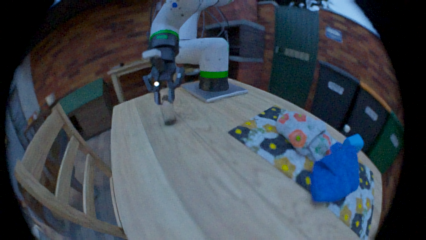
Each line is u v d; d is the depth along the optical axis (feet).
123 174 0.779
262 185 0.706
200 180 0.765
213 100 1.643
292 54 9.648
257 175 0.769
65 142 1.707
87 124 4.339
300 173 0.716
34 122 1.939
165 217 0.568
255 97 1.784
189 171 0.821
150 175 0.789
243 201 0.636
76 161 3.523
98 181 2.993
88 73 4.572
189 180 0.766
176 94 1.928
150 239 0.453
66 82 3.706
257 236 0.459
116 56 5.206
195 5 0.717
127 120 1.378
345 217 0.309
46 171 1.012
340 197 0.402
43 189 0.252
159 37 0.919
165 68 1.032
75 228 1.414
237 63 8.556
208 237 0.483
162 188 0.716
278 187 0.677
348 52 1.979
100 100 4.319
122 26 4.238
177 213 0.592
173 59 1.048
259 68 7.191
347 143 0.741
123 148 0.996
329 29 2.184
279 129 1.016
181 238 0.477
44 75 2.038
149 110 1.541
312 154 0.815
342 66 2.753
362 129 1.936
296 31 4.008
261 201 0.621
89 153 1.334
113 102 6.635
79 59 3.660
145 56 0.784
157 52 0.805
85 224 0.555
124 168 0.823
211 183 0.746
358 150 0.651
